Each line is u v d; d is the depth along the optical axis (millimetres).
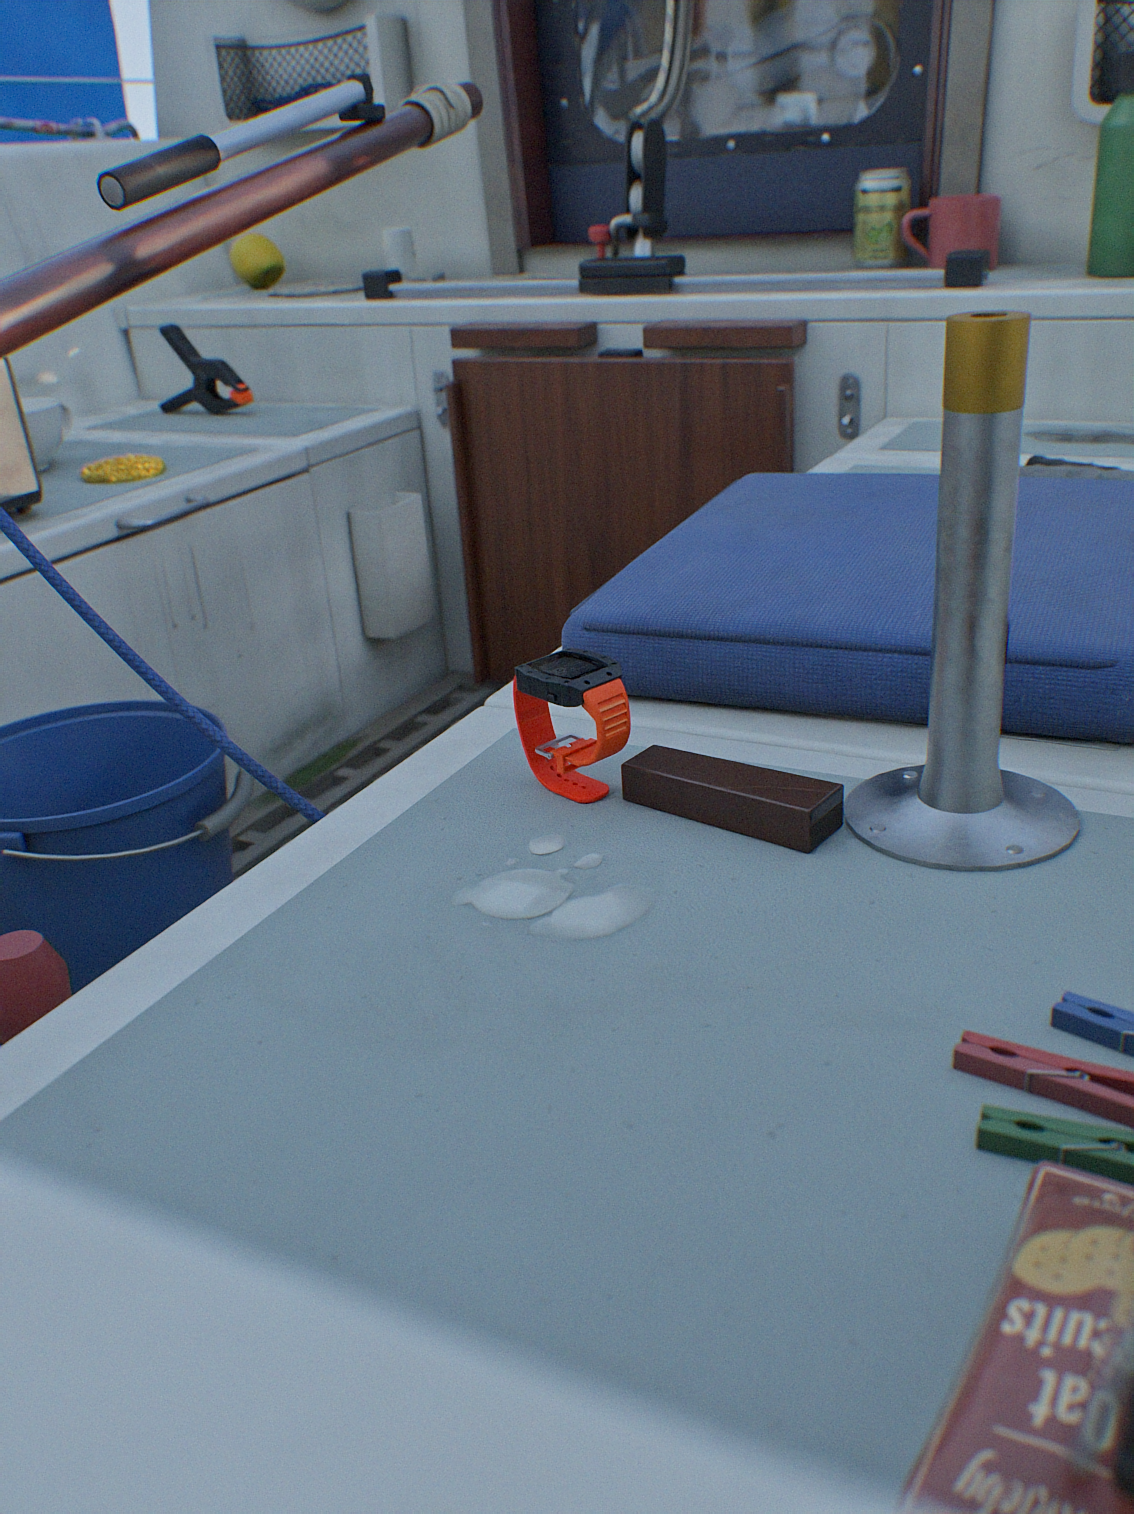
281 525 1556
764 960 520
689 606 762
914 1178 407
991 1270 372
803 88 1720
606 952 532
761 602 756
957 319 522
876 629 707
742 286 1550
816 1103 441
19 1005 568
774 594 765
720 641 735
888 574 783
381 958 539
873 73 1676
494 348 1628
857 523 884
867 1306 364
